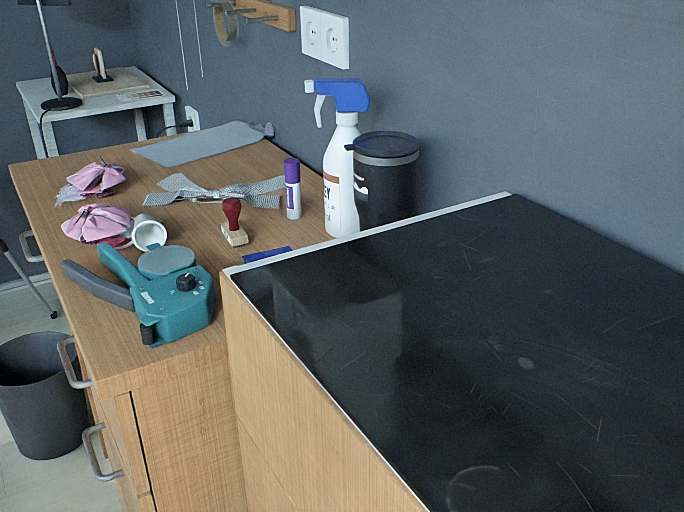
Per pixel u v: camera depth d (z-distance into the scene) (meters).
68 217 1.122
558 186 0.777
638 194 0.684
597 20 0.674
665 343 0.539
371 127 1.104
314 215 1.114
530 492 0.410
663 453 0.436
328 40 1.140
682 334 0.549
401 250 0.681
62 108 1.857
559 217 0.742
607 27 0.666
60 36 2.195
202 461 0.885
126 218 1.049
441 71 0.909
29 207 1.159
